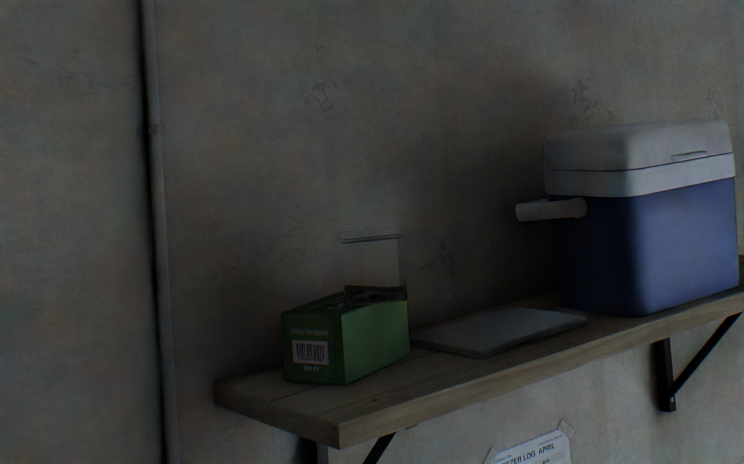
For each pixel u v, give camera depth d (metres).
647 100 1.898
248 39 1.392
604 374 1.757
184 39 1.334
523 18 1.720
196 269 1.313
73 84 1.238
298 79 1.435
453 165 1.594
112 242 1.248
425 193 1.555
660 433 1.830
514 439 1.616
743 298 1.578
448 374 1.261
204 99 1.343
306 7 1.455
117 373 1.236
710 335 1.945
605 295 1.500
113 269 1.246
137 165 1.277
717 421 1.933
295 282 1.400
